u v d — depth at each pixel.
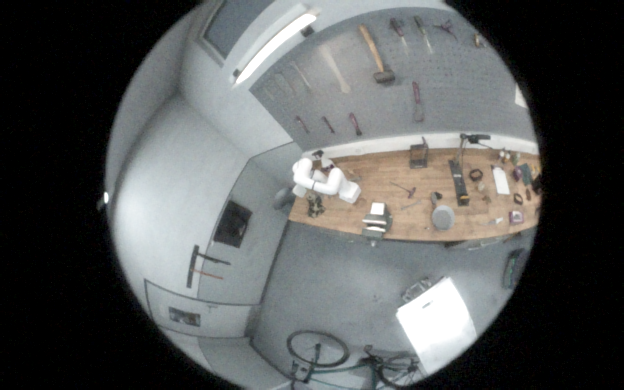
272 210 2.059
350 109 0.709
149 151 0.491
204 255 1.031
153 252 0.421
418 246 1.129
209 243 1.150
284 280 1.716
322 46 0.400
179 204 0.879
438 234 0.498
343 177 0.796
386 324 0.764
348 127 0.838
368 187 0.908
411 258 1.102
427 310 0.295
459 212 0.469
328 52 0.426
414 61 0.320
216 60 0.459
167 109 0.589
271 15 0.228
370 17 0.203
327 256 1.648
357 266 1.379
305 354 0.749
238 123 1.093
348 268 1.418
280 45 0.416
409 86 0.447
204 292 0.860
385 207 0.669
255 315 1.388
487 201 0.351
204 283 0.918
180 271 0.685
